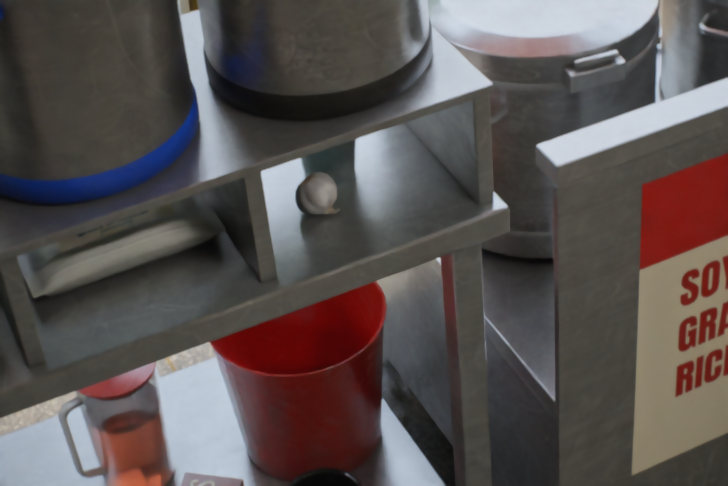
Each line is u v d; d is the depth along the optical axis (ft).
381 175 6.323
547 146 6.108
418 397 8.596
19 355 5.671
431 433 8.877
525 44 6.843
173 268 5.982
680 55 7.789
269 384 7.269
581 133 6.157
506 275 7.475
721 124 6.271
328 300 7.943
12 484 7.899
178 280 5.926
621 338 6.719
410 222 6.082
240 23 5.509
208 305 5.803
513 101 6.969
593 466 7.126
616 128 6.165
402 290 8.232
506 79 6.907
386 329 8.718
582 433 6.959
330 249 5.995
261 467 7.823
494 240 7.504
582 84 6.814
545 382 6.913
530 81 6.886
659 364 6.927
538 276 7.452
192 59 6.071
